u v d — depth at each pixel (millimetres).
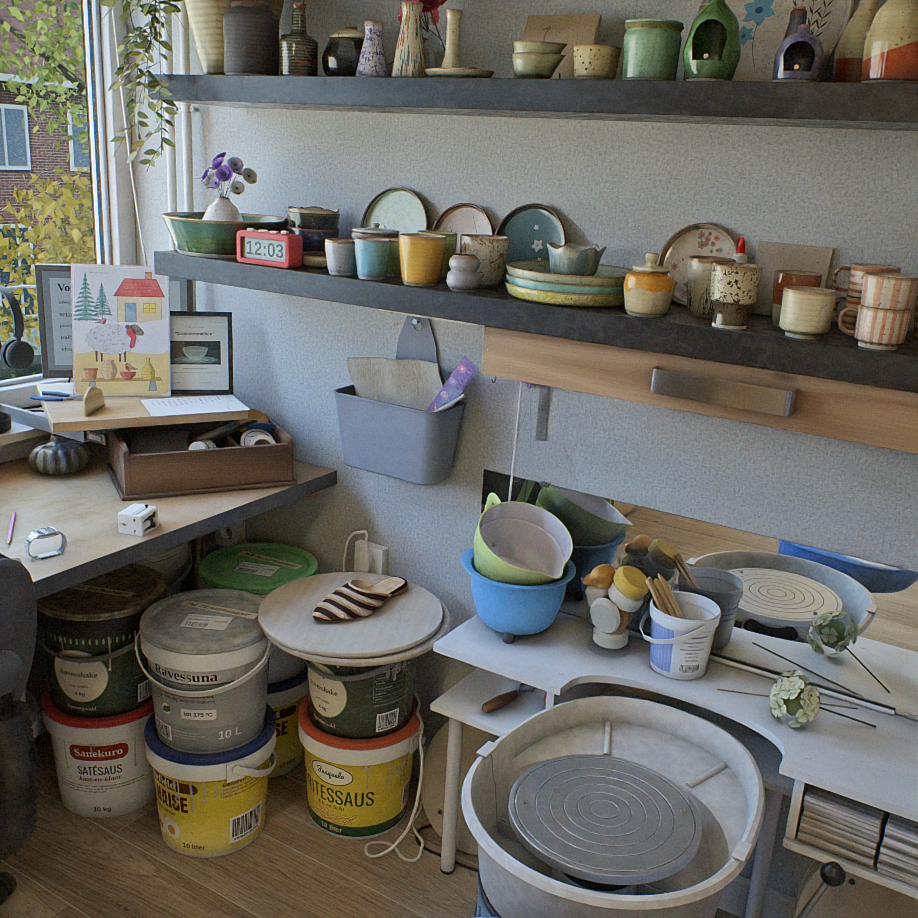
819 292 1469
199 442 2181
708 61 1477
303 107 2032
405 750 2174
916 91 1330
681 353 1586
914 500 1696
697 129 1748
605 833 1494
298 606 2085
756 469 1831
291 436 2237
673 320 1612
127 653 2133
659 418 1909
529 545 2070
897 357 1418
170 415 2160
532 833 1484
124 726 2161
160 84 1978
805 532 1809
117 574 2275
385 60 1853
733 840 1544
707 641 1844
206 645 1960
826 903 1831
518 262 1845
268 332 2392
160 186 2473
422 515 2269
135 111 1994
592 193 1878
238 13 1911
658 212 1819
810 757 1638
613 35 1789
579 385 1711
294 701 2357
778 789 1789
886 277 1411
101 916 1955
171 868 2094
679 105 1500
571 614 2116
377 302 1880
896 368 1422
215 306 2466
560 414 2021
